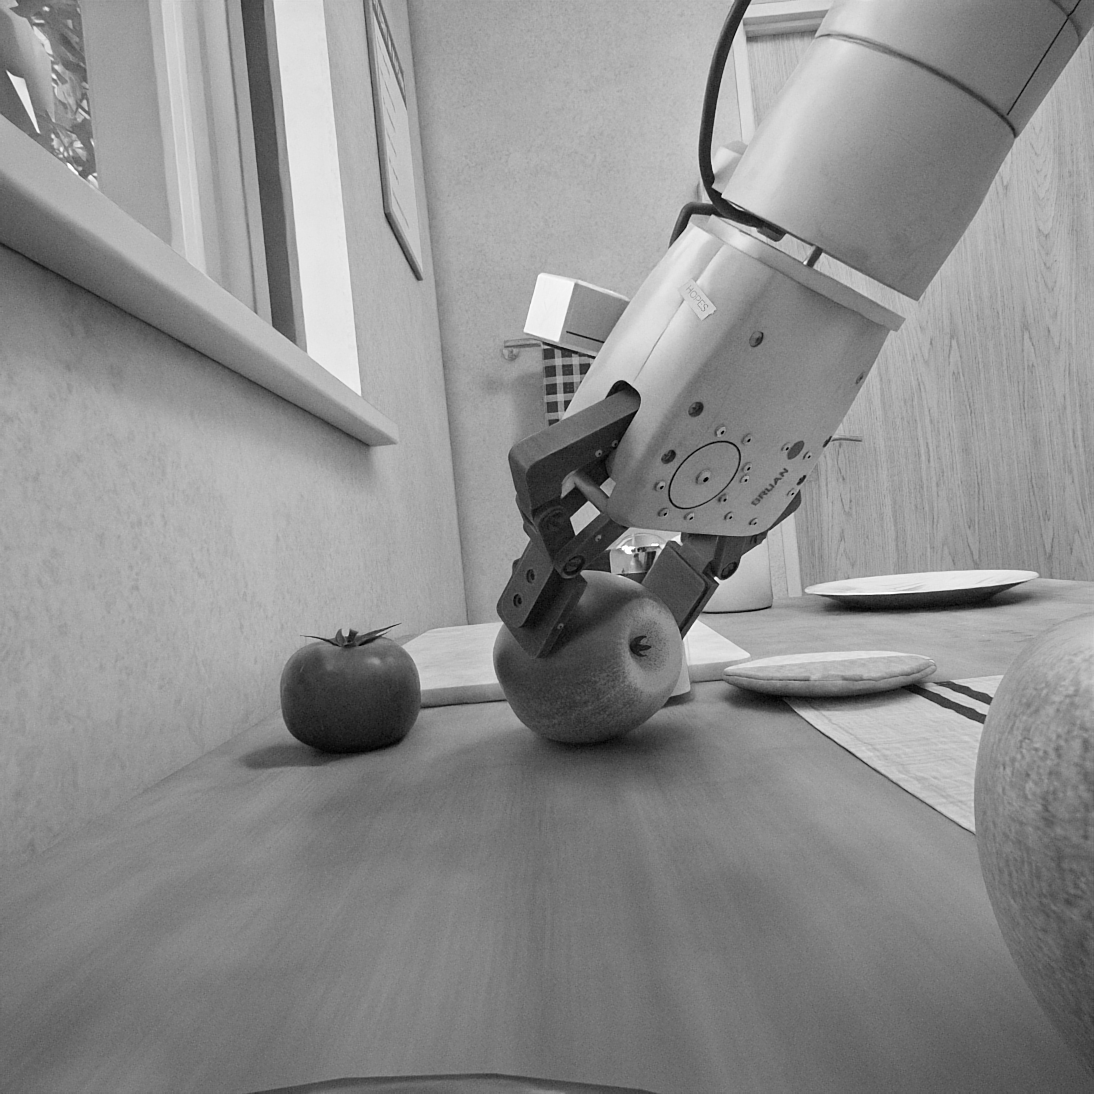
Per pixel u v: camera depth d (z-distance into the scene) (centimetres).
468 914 18.9
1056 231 192.3
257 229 88.7
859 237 23.3
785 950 15.9
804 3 186.9
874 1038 13.0
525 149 186.9
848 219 23.1
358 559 87.1
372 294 109.8
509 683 32.8
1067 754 9.0
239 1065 13.9
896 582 82.2
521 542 186.4
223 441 53.4
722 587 80.0
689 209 32.8
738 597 79.6
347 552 82.7
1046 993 9.8
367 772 32.7
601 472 29.8
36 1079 14.1
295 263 96.7
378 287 114.8
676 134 186.8
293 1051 14.2
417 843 23.9
